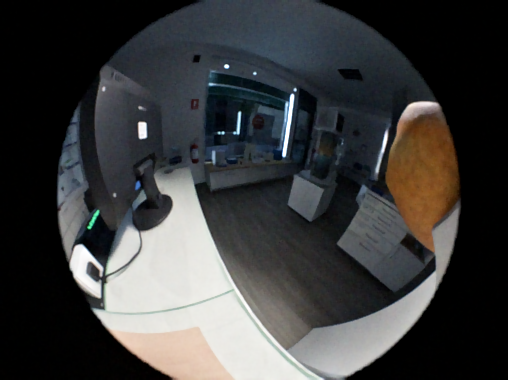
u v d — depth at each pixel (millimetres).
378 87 1128
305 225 1704
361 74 1060
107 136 73
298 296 814
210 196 2134
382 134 2667
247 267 1074
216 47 1098
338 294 768
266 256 1213
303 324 565
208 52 1114
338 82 1956
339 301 697
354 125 3592
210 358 50
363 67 832
